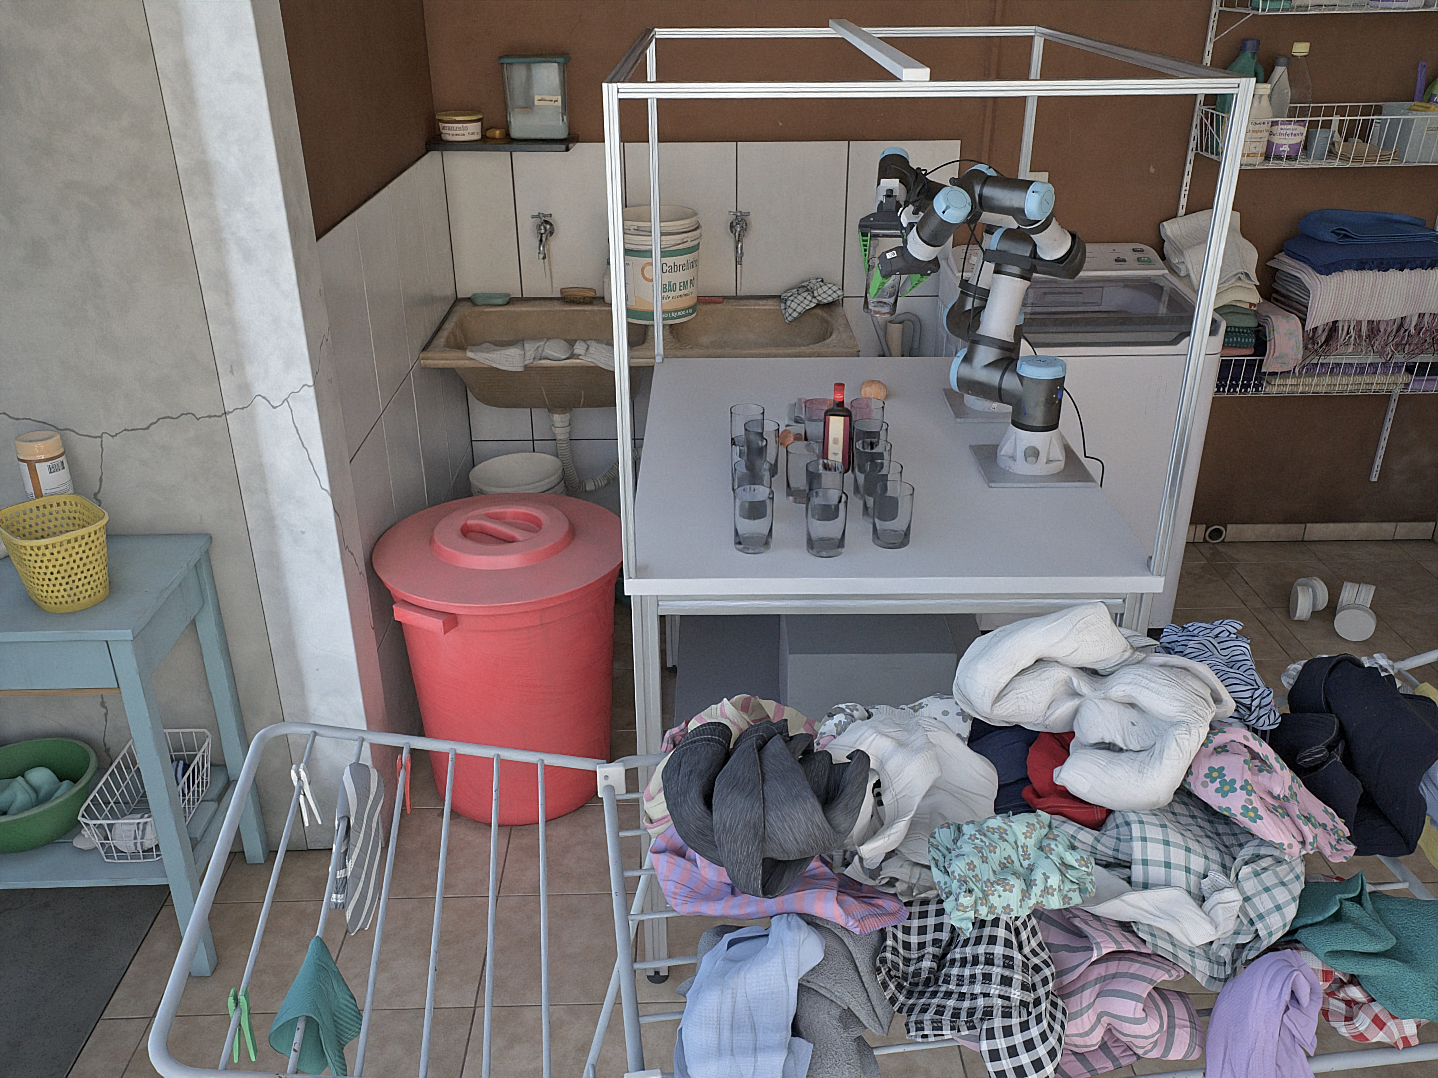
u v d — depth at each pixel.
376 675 2.669
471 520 2.712
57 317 2.194
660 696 2.091
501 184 3.538
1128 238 3.661
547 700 2.640
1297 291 3.518
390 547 2.675
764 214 3.593
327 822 2.694
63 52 2.007
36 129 2.057
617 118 1.666
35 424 2.280
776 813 1.160
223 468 2.326
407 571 2.568
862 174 3.551
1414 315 3.436
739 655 3.013
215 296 2.183
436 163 3.422
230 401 2.269
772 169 3.538
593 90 3.442
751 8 3.361
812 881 1.205
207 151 2.077
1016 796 1.411
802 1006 1.120
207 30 1.996
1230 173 1.709
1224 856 1.254
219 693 2.494
